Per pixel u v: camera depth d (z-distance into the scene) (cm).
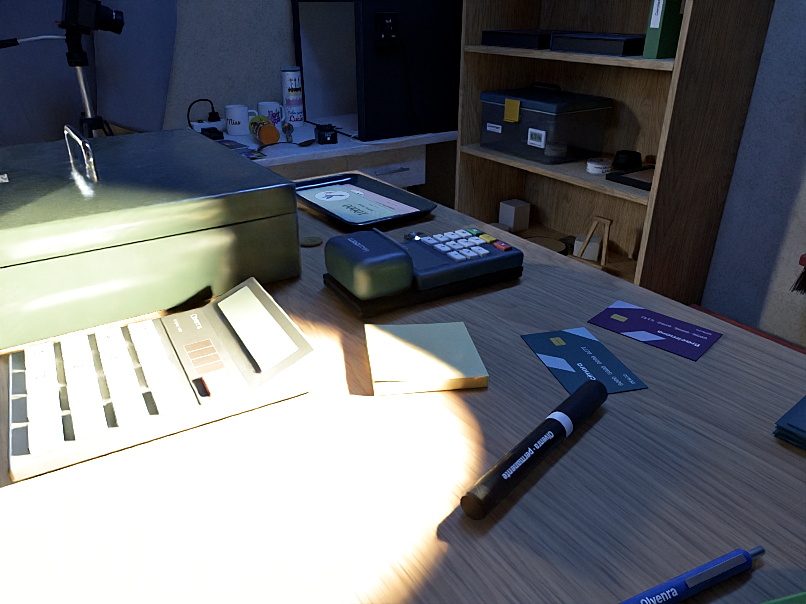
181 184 51.6
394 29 196.6
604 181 169.1
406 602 26.0
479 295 53.2
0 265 42.0
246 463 33.8
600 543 28.8
